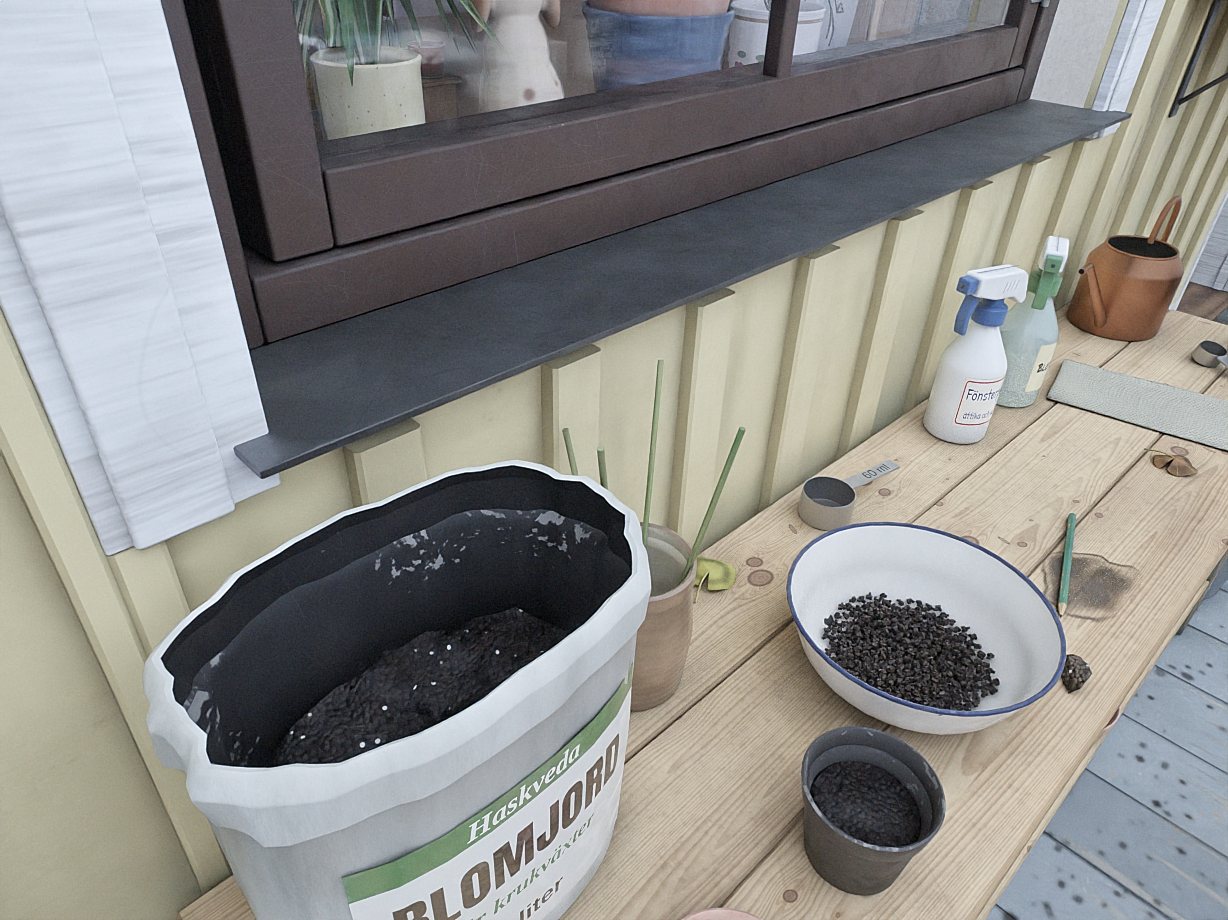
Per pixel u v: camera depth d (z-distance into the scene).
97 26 0.329
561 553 0.533
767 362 0.827
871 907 0.561
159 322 0.384
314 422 0.465
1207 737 1.319
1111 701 0.708
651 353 0.689
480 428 0.588
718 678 0.714
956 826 0.611
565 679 0.399
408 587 0.520
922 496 0.931
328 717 0.482
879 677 0.711
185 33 0.434
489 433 0.596
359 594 0.493
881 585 0.778
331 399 0.485
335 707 0.489
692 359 0.713
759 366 0.820
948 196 0.951
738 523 0.934
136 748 0.502
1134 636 0.769
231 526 0.482
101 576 0.424
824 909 0.559
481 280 0.628
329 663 0.499
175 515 0.431
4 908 0.487
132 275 0.368
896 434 1.032
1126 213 1.415
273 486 0.471
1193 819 1.205
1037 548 0.865
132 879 0.544
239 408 0.437
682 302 0.614
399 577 0.511
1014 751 0.664
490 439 0.599
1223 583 1.556
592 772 0.474
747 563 0.832
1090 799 1.223
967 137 1.006
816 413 0.953
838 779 0.580
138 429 0.399
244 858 0.383
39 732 0.455
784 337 0.830
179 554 0.467
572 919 0.549
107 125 0.339
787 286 0.793
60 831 0.491
